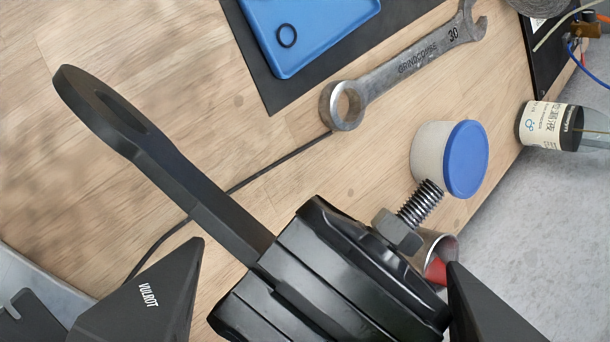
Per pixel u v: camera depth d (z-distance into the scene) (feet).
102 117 0.467
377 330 0.448
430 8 1.781
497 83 2.225
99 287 1.098
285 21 1.332
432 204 0.515
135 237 1.152
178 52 1.157
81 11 0.971
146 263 1.180
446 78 1.919
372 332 0.448
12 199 0.926
